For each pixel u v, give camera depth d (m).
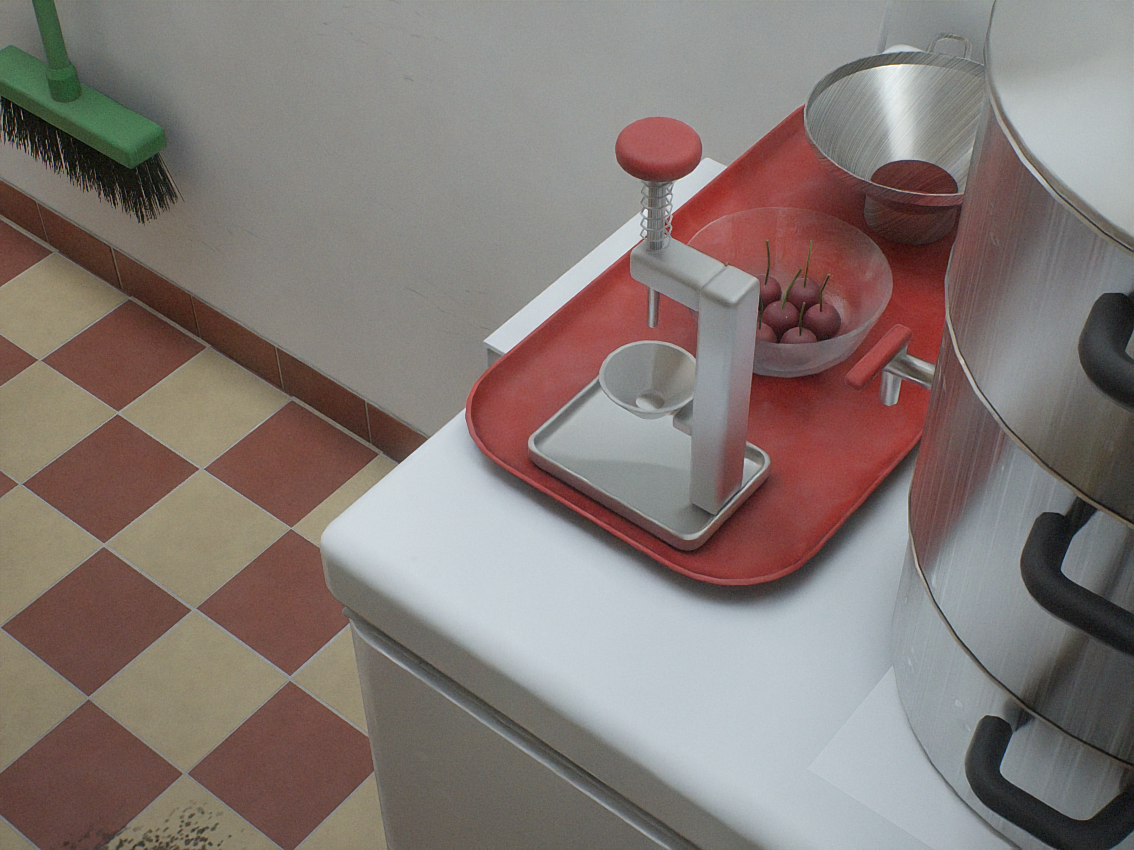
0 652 1.880
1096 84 0.559
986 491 0.647
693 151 0.746
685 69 1.385
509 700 0.841
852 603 0.844
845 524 0.879
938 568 0.707
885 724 0.794
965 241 0.628
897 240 1.024
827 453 0.907
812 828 0.758
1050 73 0.568
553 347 0.963
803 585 0.852
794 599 0.846
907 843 0.752
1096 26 0.580
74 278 2.306
